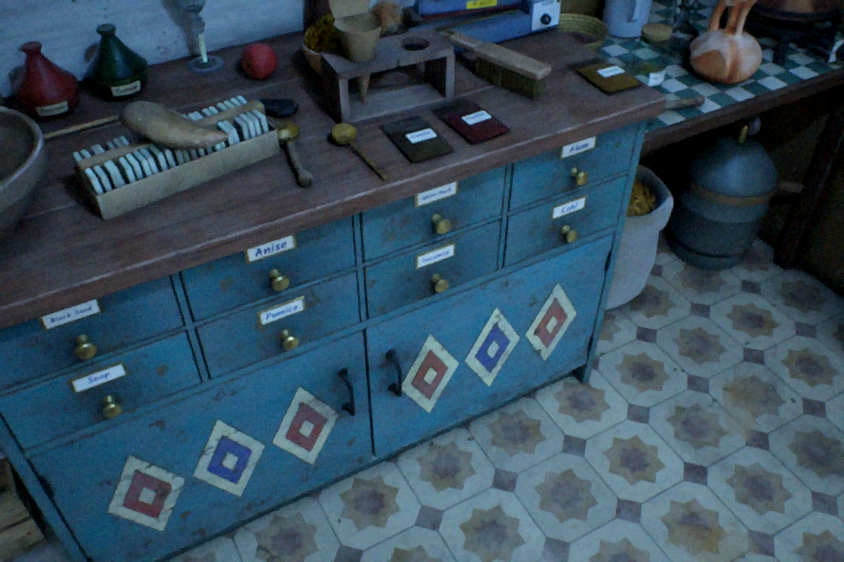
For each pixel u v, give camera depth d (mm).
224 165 1216
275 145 1257
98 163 1123
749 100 1678
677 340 2107
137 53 1390
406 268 1389
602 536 1676
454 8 1484
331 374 1469
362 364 1497
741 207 2139
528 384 1856
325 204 1168
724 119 1665
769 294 2241
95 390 1206
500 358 1723
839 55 1759
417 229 1343
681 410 1930
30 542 1553
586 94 1416
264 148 1246
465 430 1885
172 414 1324
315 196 1183
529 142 1301
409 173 1228
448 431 1883
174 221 1138
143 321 1171
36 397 1158
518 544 1663
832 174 2098
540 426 1894
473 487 1767
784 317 2172
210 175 1210
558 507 1729
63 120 1350
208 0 1482
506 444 1855
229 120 1221
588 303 1768
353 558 1640
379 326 1453
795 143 2197
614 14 1875
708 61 1697
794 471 1798
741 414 1920
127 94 1379
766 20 1867
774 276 2299
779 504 1734
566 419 1910
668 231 2458
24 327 1075
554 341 1792
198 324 1231
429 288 1455
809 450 1841
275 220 1140
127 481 1368
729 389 1979
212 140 1120
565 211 1514
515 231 1478
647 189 2058
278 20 1575
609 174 1515
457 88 1433
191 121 1125
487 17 1547
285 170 1235
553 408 1935
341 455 1648
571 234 1524
